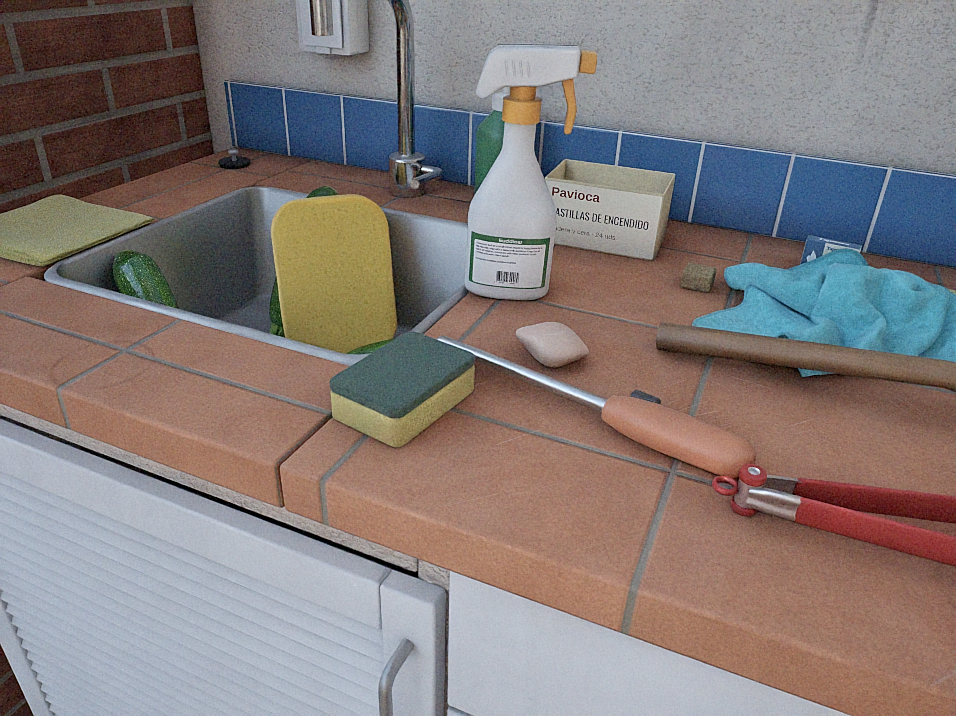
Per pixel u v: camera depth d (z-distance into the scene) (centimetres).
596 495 45.5
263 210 97.3
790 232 85.4
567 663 47.1
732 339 58.1
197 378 55.6
